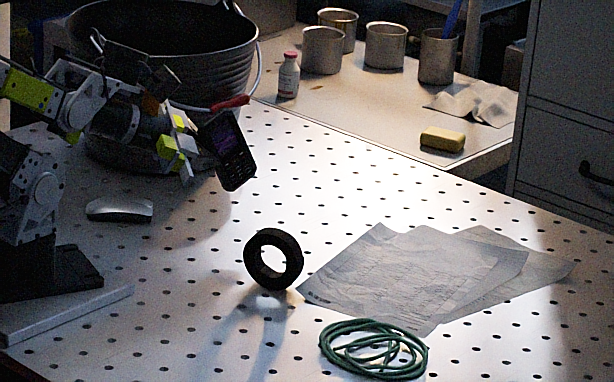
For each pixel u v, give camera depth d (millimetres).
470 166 2972
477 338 2055
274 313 2079
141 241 2258
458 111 3208
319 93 3254
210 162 2167
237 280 2163
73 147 2580
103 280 2072
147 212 2318
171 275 2162
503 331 2079
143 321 2030
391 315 2097
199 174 2512
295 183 2507
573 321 2122
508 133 3115
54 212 2036
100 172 2489
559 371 1987
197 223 2333
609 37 2710
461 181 2570
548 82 2822
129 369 1910
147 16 2665
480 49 4048
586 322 2122
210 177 2504
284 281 2131
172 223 2326
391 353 1999
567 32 2765
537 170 2893
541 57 2818
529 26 2817
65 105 1995
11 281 2025
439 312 2114
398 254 2279
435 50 3327
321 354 1983
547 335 2078
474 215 2440
